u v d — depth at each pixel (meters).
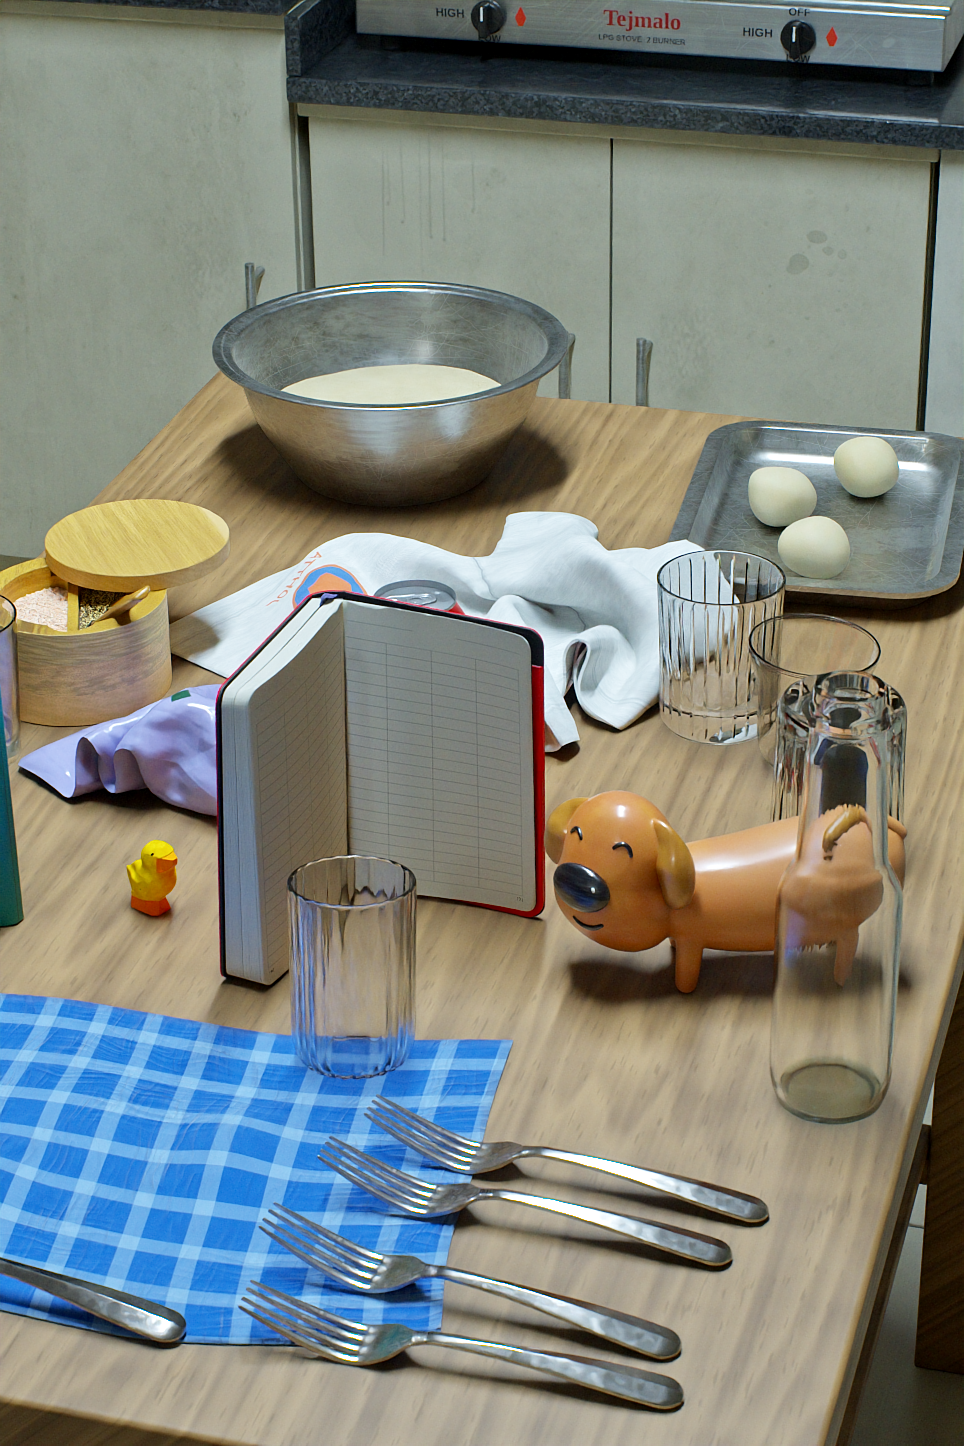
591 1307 1.369
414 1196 1.461
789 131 3.305
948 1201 2.522
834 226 3.386
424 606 1.628
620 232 3.461
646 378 3.536
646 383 3.539
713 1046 1.573
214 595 2.058
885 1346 2.640
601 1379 1.329
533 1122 1.516
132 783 1.794
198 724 1.770
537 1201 1.431
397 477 2.146
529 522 2.098
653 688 1.889
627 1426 1.316
